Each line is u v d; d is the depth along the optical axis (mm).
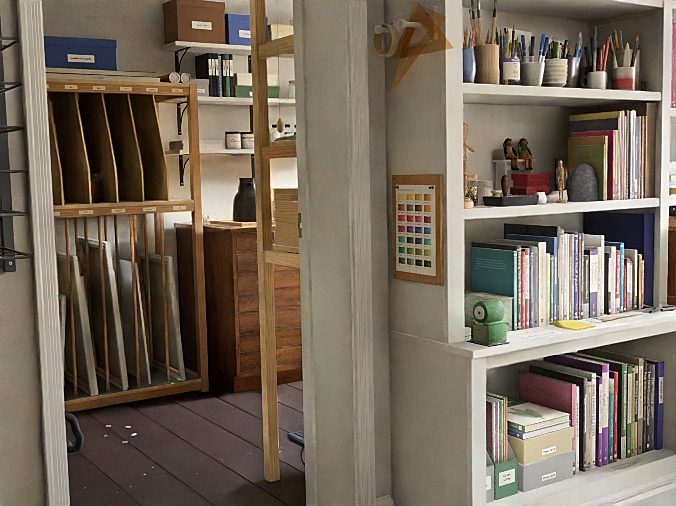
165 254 5042
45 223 1989
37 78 1955
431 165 2394
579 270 2695
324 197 2583
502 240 2714
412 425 2558
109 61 4291
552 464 2615
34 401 2021
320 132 2574
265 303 3163
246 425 3960
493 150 2844
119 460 3517
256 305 4529
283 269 4604
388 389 2604
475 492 2359
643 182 2848
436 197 2368
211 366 4758
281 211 3123
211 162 5161
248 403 4334
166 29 4888
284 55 5277
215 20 4882
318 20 2537
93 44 4241
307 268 2674
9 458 1999
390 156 2550
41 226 1982
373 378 2569
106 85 4169
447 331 2390
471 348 2328
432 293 2433
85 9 4682
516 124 2893
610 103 2915
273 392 3210
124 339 4686
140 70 4877
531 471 2566
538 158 2962
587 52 2753
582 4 2722
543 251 2599
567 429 2646
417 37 2375
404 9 2443
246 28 4992
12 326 1981
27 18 1932
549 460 2606
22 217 1975
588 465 2730
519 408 2736
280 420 4028
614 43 2864
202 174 5135
